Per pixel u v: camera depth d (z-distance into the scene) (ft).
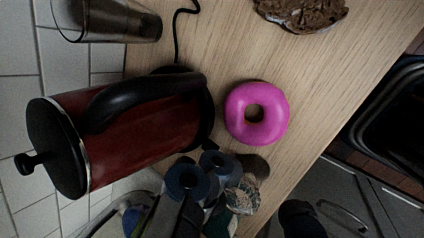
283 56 0.787
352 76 0.684
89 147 0.532
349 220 1.868
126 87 0.445
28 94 0.947
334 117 0.748
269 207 1.024
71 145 0.498
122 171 0.656
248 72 0.885
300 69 0.766
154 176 1.532
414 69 2.159
